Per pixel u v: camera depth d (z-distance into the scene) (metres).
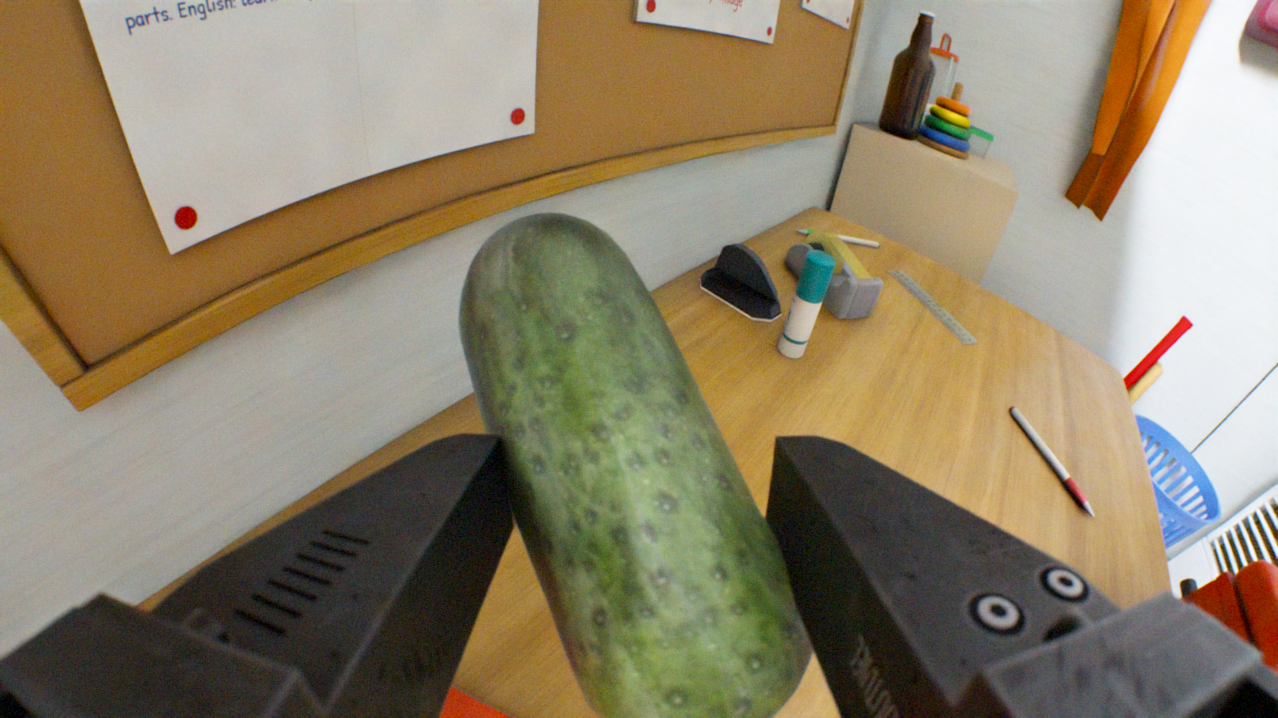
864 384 0.374
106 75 0.068
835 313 0.450
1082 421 0.360
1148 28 0.439
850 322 0.449
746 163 0.481
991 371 0.412
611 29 0.241
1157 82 0.492
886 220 0.713
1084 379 0.425
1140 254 0.709
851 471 0.080
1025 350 0.457
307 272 0.172
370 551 0.052
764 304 0.431
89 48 0.062
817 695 0.179
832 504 0.069
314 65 0.129
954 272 0.603
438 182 0.214
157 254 0.111
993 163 0.765
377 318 0.233
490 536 0.084
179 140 0.099
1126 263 0.744
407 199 0.204
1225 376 0.609
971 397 0.375
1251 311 0.524
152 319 0.118
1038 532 0.255
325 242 0.178
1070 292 0.887
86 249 0.086
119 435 0.121
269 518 0.211
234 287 0.147
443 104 0.187
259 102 0.119
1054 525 0.259
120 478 0.125
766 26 0.350
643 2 0.240
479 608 0.072
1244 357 0.560
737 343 0.401
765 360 0.386
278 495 0.215
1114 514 0.263
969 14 0.757
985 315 0.510
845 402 0.354
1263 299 0.495
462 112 0.198
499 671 0.178
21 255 0.066
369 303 0.224
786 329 0.382
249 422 0.185
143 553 0.141
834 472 0.080
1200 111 0.479
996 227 0.582
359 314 0.222
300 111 0.135
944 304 0.514
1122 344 0.816
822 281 0.340
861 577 0.053
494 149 0.230
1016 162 0.862
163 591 0.150
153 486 0.141
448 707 0.151
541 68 0.223
